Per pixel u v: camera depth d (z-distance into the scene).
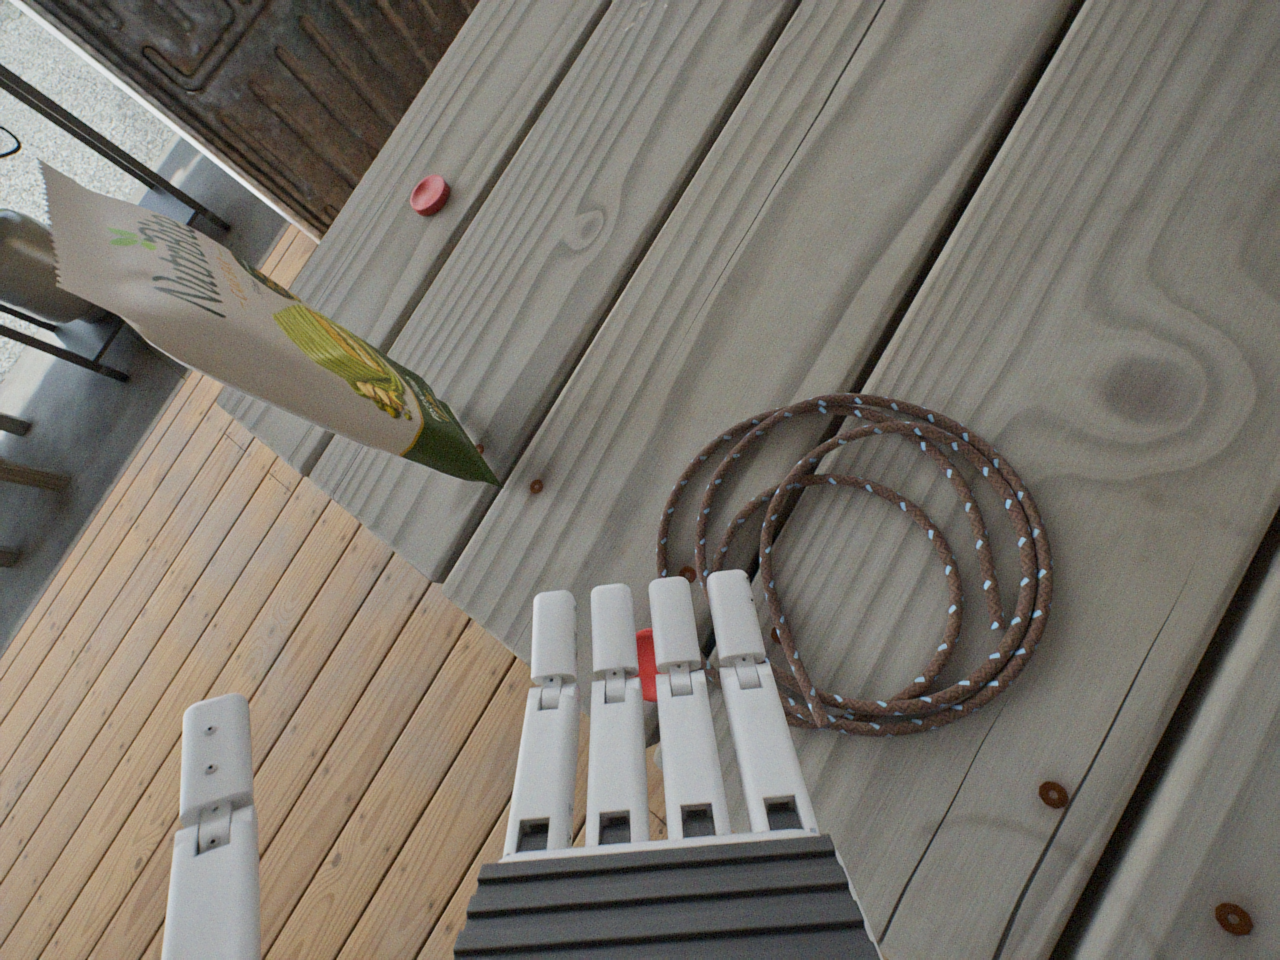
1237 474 0.186
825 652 0.217
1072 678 0.187
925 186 0.258
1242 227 0.206
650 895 0.100
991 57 0.264
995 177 0.247
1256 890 0.158
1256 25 0.225
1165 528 0.189
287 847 1.167
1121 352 0.209
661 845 0.115
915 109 0.272
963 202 0.267
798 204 0.281
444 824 1.050
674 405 0.274
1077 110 0.242
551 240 0.340
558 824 0.131
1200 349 0.200
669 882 0.102
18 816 1.524
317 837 1.147
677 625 0.170
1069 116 0.242
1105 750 0.178
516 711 1.062
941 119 0.265
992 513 0.210
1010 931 0.174
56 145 3.068
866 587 0.218
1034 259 0.231
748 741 0.141
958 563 0.209
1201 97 0.225
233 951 0.103
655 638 0.170
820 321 0.258
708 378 0.271
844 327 0.253
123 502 1.781
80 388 2.120
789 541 0.235
